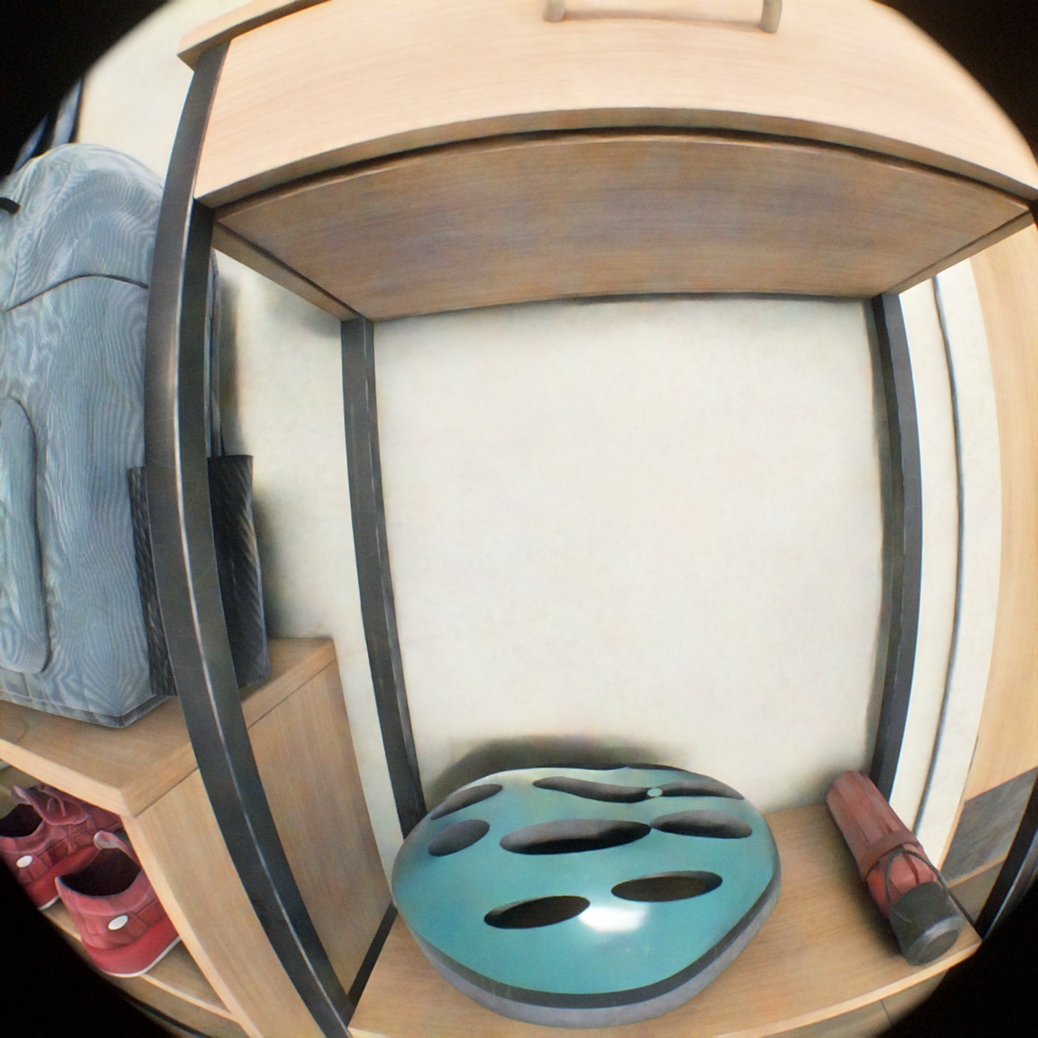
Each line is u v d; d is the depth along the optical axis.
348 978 0.347
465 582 0.468
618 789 0.329
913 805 0.447
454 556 0.468
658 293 0.435
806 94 0.157
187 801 0.236
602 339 0.443
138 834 0.194
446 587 0.470
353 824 0.441
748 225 0.273
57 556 0.238
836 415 0.429
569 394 0.449
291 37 0.173
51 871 0.269
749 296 0.428
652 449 0.446
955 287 0.390
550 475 0.455
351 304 0.378
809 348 0.426
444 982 0.275
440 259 0.315
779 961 0.252
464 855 0.275
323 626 0.484
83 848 0.326
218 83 0.181
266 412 0.473
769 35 0.155
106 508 0.260
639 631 0.459
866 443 0.428
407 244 0.286
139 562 0.278
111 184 0.241
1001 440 0.413
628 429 0.447
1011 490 0.416
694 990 0.234
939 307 0.402
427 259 0.313
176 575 0.198
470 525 0.464
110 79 0.463
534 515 0.459
